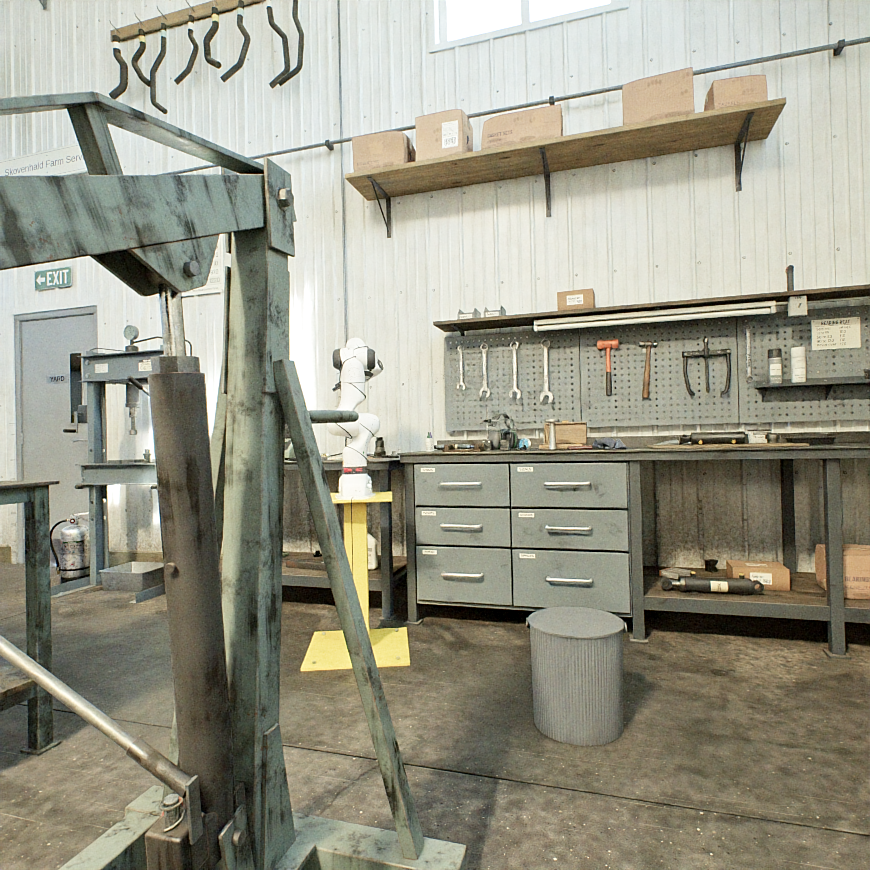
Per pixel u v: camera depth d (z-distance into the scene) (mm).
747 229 3197
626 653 2516
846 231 3057
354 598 1053
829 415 3026
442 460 2907
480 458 2849
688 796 1516
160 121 816
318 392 3978
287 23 4059
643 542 3350
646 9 3346
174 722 1161
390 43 3808
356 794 1556
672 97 2999
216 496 1100
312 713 2026
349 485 2533
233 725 988
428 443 3183
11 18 4825
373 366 2717
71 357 4640
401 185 3623
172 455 838
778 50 3137
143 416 4423
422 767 1677
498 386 3547
